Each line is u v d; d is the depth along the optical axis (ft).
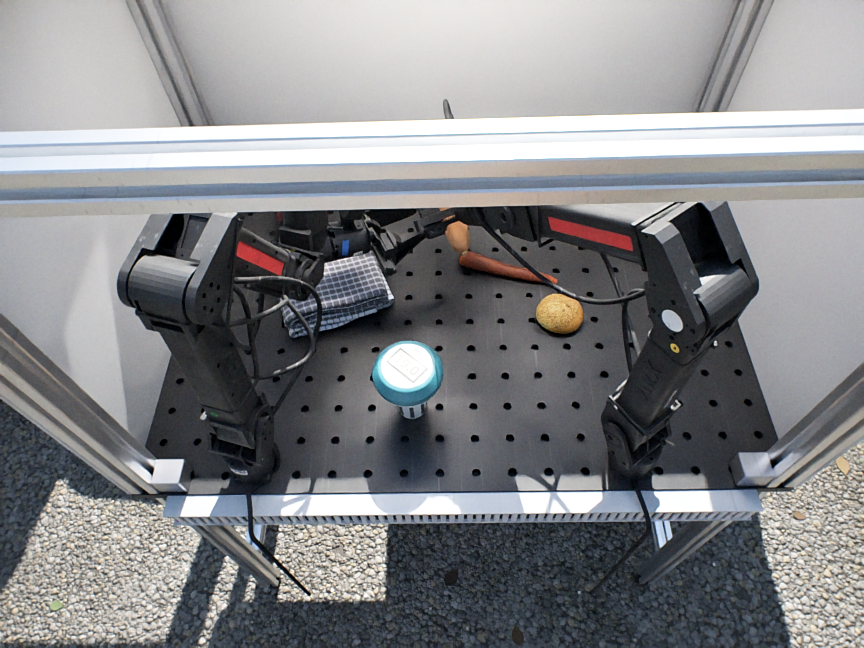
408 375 2.678
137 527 5.083
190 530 5.055
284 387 3.144
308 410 3.066
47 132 1.300
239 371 2.367
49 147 1.283
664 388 2.177
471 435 2.962
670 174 1.276
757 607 4.595
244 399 2.456
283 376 3.181
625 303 2.705
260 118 3.569
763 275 3.009
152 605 4.738
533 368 3.161
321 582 4.793
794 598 4.621
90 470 5.379
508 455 2.899
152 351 3.072
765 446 2.883
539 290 3.443
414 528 5.006
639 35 3.149
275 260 2.470
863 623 4.512
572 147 1.221
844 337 2.401
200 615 4.687
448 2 3.008
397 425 3.004
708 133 1.253
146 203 1.304
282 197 1.289
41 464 5.425
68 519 5.139
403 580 4.782
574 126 1.257
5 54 2.079
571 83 3.379
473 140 1.267
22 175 1.239
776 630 4.504
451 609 4.654
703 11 3.045
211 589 4.790
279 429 3.012
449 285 3.483
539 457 2.888
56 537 5.057
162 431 3.026
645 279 3.463
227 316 2.041
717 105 3.370
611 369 3.143
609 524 4.974
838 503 5.010
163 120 3.238
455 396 3.084
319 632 4.594
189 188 1.307
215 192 1.297
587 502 2.771
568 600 4.664
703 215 1.881
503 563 4.830
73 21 2.465
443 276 3.522
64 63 2.401
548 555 4.853
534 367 3.164
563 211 2.131
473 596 4.701
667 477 2.814
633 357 3.179
